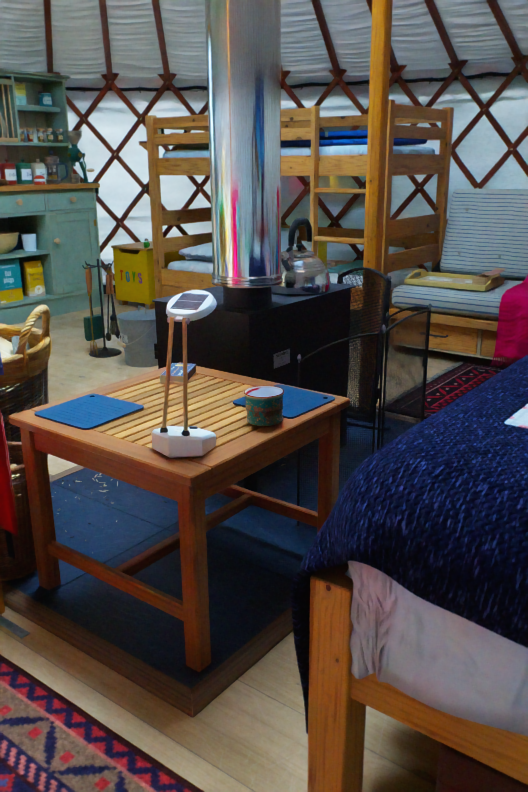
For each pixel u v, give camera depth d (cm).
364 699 101.0
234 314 200.2
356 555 86.8
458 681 86.1
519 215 385.3
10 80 452.0
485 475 85.3
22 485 168.9
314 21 455.0
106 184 541.7
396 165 376.8
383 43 250.5
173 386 178.8
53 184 467.4
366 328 283.9
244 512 208.0
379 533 86.3
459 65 468.9
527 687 81.6
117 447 140.3
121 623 158.3
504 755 88.9
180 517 133.5
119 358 378.4
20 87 467.3
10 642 153.9
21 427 156.5
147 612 162.1
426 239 443.1
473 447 91.5
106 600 166.7
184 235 502.5
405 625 89.0
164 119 451.1
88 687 140.4
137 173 542.7
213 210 195.5
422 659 88.4
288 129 398.3
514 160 470.0
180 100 525.8
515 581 77.0
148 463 133.1
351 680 101.9
